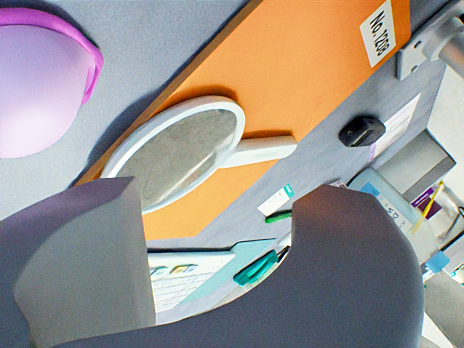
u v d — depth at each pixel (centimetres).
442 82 70.9
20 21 14.4
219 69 24.9
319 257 7.6
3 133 14.6
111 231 10.8
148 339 5.8
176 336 5.9
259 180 49.3
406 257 7.7
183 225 43.1
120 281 11.4
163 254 46.5
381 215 9.9
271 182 53.1
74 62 16.3
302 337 5.8
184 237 48.6
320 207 10.1
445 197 146.3
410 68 48.6
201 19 21.4
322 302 6.4
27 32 14.6
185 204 38.8
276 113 35.3
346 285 6.8
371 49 37.2
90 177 25.6
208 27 22.3
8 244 8.1
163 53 21.7
